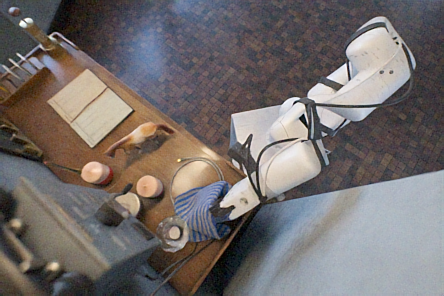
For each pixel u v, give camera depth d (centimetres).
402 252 25.5
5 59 134.4
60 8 212.9
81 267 34.5
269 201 166.0
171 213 78.8
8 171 62.9
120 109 90.4
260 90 194.1
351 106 44.4
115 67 204.4
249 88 194.9
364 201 40.1
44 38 90.9
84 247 35.1
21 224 35.6
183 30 215.5
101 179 76.4
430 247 22.8
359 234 35.0
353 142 178.2
